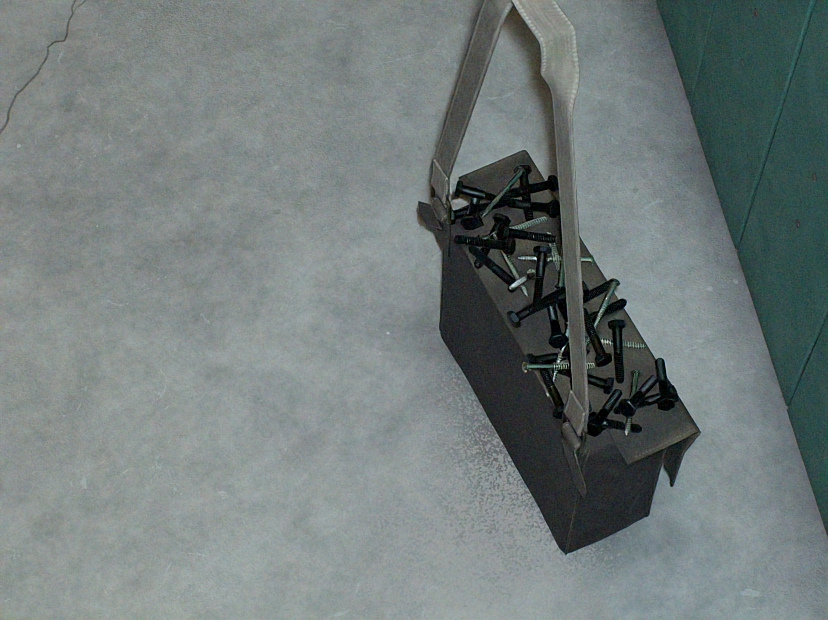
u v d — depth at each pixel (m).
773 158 1.274
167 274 1.420
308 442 1.351
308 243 1.433
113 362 1.383
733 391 1.370
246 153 1.474
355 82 1.508
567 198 0.947
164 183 1.461
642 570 1.302
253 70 1.514
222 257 1.427
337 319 1.401
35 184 1.461
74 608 1.289
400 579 1.298
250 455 1.346
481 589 1.295
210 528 1.318
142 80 1.510
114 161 1.471
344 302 1.408
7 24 1.538
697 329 1.395
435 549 1.309
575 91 0.882
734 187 1.384
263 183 1.460
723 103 1.375
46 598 1.293
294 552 1.309
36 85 1.508
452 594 1.292
